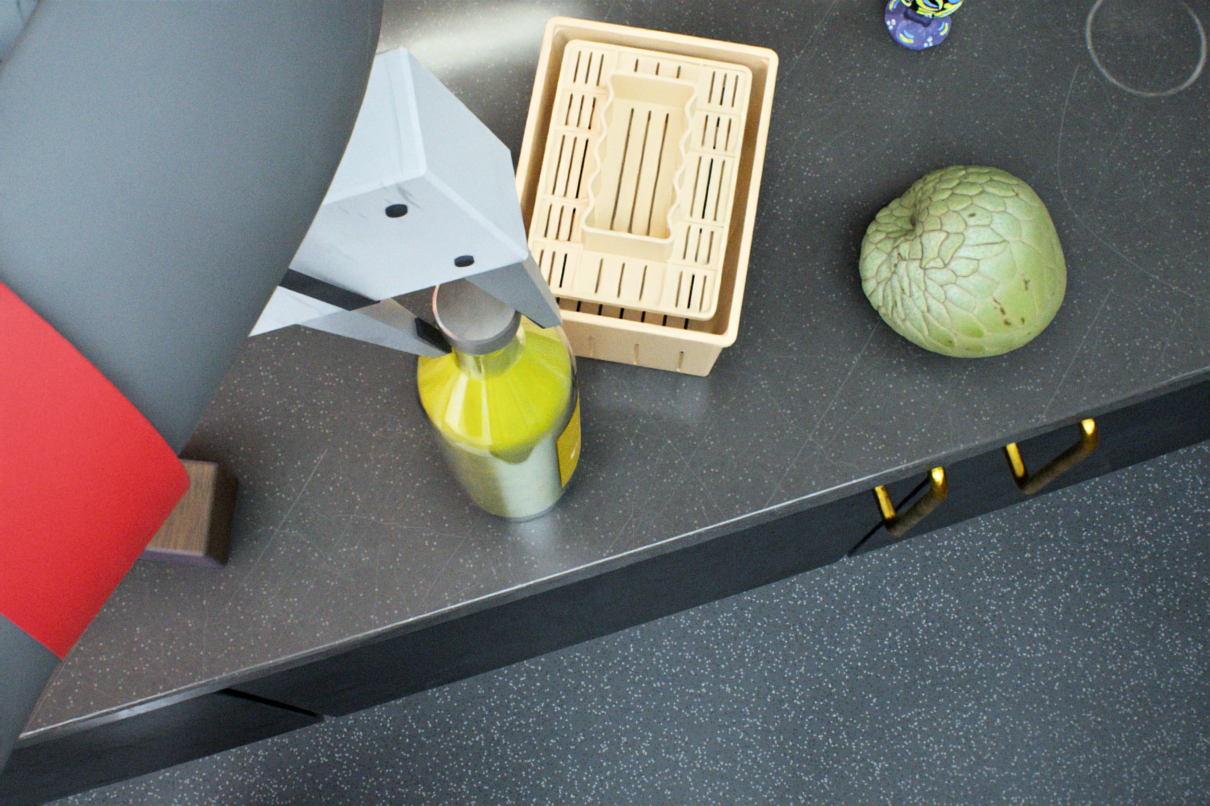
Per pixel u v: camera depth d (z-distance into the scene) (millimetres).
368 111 441
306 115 274
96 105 234
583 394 922
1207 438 1670
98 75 235
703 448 915
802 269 938
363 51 298
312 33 272
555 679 1777
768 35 970
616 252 834
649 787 1750
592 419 919
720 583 1498
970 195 851
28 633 243
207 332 260
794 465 912
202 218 251
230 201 256
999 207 846
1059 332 928
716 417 919
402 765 1758
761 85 882
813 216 945
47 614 244
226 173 254
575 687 1775
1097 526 1808
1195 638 1779
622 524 906
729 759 1756
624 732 1764
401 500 910
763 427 917
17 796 1466
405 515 908
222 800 1750
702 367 899
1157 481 1819
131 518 253
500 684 1776
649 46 872
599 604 1354
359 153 439
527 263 566
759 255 940
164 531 856
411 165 434
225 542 894
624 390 923
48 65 230
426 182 439
